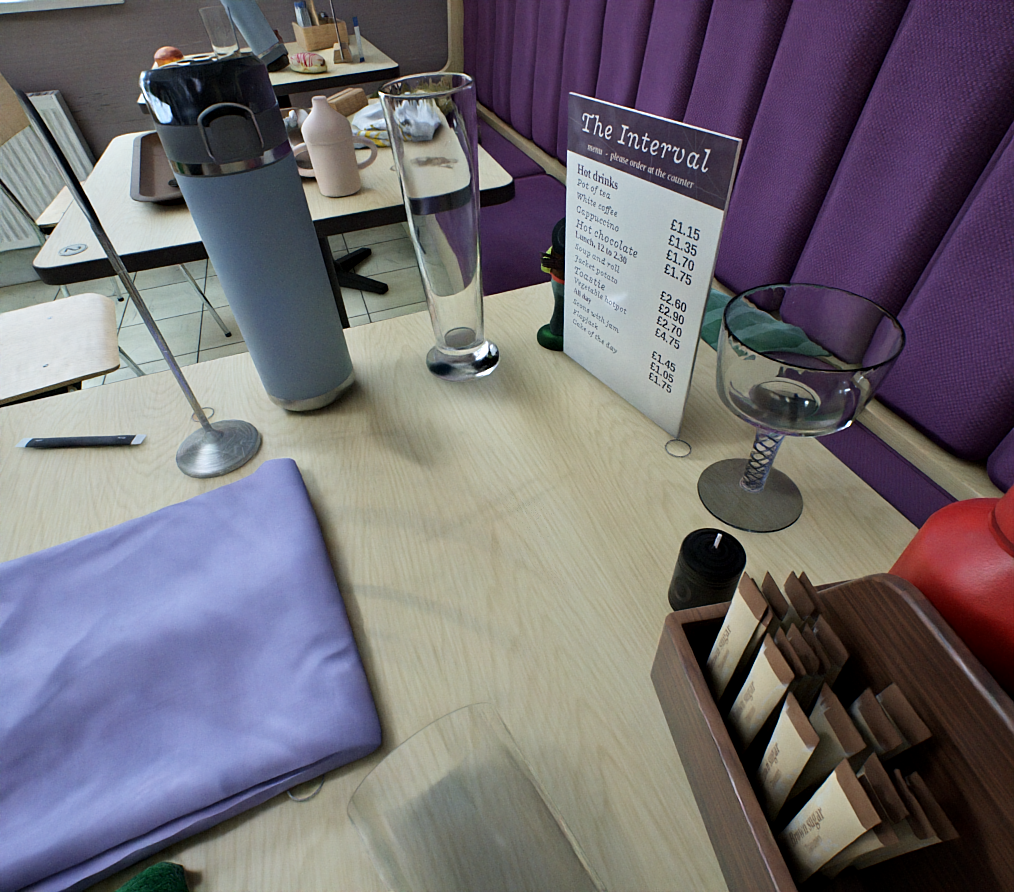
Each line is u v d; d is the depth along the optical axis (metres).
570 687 0.316
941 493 0.777
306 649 0.320
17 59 2.060
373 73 1.595
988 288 0.692
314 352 0.465
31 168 2.192
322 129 0.818
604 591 0.359
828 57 0.824
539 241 1.396
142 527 0.408
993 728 0.166
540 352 0.551
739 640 0.239
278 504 0.400
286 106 1.840
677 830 0.265
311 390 0.484
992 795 0.170
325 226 0.839
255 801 0.277
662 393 0.433
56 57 2.086
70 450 0.491
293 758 0.281
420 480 0.439
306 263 0.425
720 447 0.443
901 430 0.838
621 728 0.299
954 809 0.185
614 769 0.285
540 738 0.298
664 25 1.163
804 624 0.230
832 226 0.879
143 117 2.267
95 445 0.490
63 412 0.531
